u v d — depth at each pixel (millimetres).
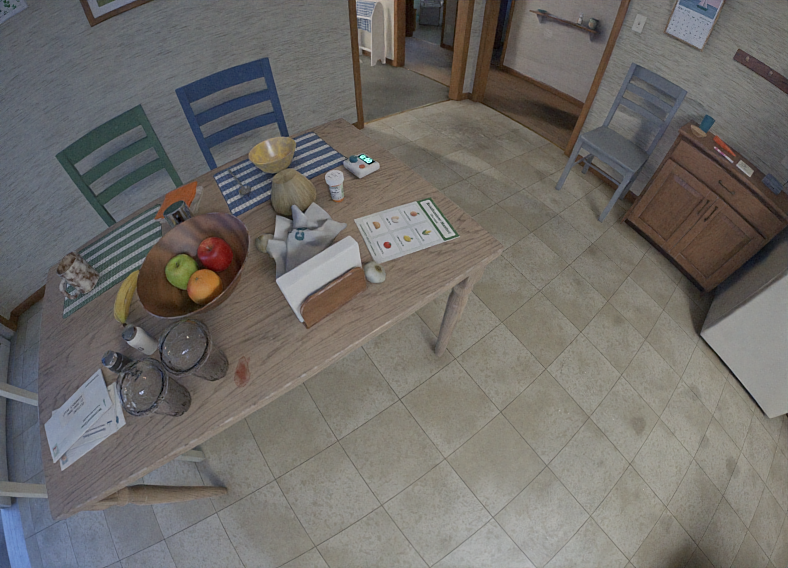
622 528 848
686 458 971
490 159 2155
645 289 1511
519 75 3350
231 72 966
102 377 463
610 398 1172
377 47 3239
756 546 632
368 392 1213
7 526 584
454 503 967
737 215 1068
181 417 449
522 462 1045
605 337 1346
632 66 1362
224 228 632
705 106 1168
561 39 2612
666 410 1114
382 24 3018
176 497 658
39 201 1102
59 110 922
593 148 1593
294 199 681
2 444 798
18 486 393
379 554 859
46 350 489
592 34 2280
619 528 851
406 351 1317
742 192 997
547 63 2945
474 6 1991
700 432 1029
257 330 554
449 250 669
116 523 787
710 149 1052
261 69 1018
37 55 668
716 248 1251
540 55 2949
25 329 1257
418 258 655
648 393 1170
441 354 1271
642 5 1115
